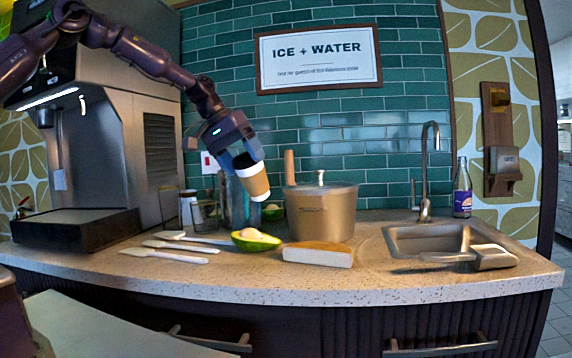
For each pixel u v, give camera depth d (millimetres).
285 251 600
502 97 872
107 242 700
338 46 990
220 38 1068
